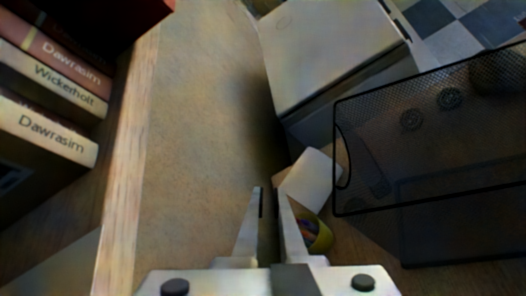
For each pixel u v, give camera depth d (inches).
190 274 3.11
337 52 30.33
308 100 29.88
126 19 8.39
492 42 61.40
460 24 67.01
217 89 31.10
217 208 22.30
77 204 6.22
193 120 24.92
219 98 30.57
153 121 20.77
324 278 3.24
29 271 5.89
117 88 7.95
